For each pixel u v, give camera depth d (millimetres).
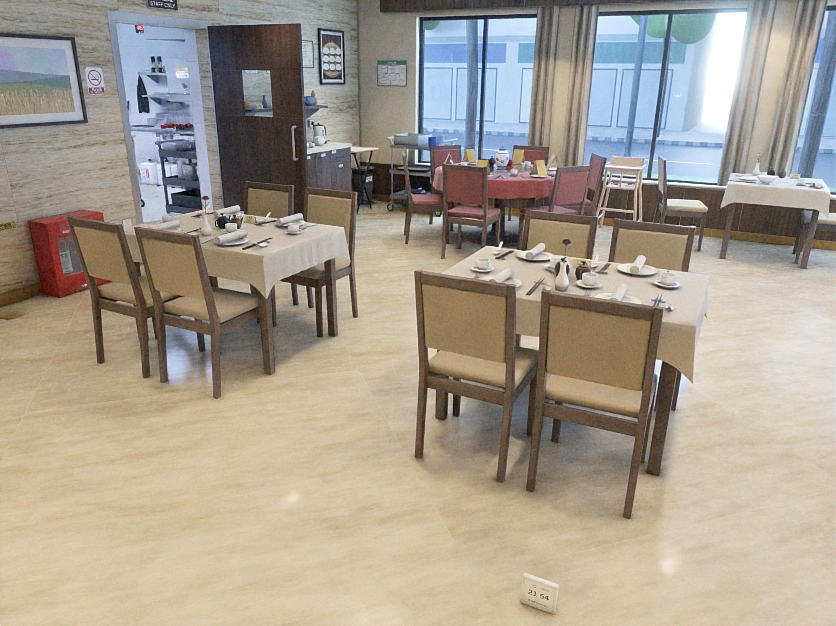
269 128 6165
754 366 3975
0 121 4600
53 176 5042
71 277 5074
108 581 2227
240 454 2986
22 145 4782
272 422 3266
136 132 10875
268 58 5927
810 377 3836
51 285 5025
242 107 6224
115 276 3590
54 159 5026
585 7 7066
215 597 2166
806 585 2246
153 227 3821
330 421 3282
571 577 2273
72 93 5054
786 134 6623
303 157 6107
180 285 3366
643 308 2264
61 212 5154
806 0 6185
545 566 2323
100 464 2894
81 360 3940
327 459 2957
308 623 2068
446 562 2337
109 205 5542
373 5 8257
